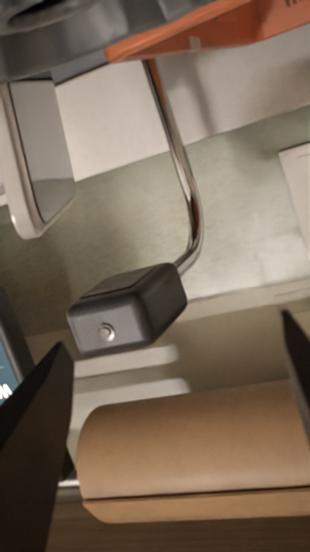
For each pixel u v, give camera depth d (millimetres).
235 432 648
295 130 734
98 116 766
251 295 816
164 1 314
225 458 646
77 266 901
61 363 175
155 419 705
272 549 759
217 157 777
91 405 968
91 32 321
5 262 946
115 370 931
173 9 313
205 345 863
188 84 714
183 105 723
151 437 693
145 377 915
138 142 757
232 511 664
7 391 742
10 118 408
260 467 629
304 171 735
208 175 789
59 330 947
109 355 927
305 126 728
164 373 901
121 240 862
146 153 758
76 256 896
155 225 836
